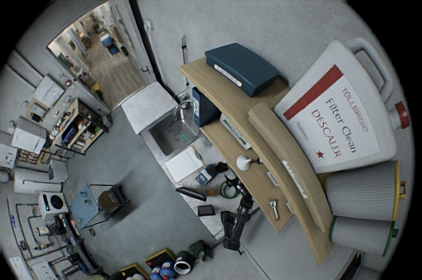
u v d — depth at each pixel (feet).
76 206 3.463
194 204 3.345
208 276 3.541
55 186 5.279
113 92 7.513
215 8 0.687
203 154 3.601
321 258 0.574
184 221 5.927
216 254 4.860
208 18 0.891
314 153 0.580
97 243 5.439
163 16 1.276
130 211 5.977
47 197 4.081
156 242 5.672
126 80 7.713
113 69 8.160
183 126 4.456
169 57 2.569
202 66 0.926
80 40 7.407
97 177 6.303
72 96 3.867
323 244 0.611
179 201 6.120
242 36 0.858
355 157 0.280
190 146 3.631
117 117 7.047
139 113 3.939
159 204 6.081
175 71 2.958
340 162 0.395
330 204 0.598
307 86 0.393
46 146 3.888
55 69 1.873
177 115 4.142
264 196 1.857
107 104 7.301
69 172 6.329
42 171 4.484
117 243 5.550
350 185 0.421
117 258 5.317
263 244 1.860
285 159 0.681
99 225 5.719
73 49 4.884
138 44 2.503
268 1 0.295
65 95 3.419
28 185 2.544
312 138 0.546
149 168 6.425
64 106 3.791
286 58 0.698
